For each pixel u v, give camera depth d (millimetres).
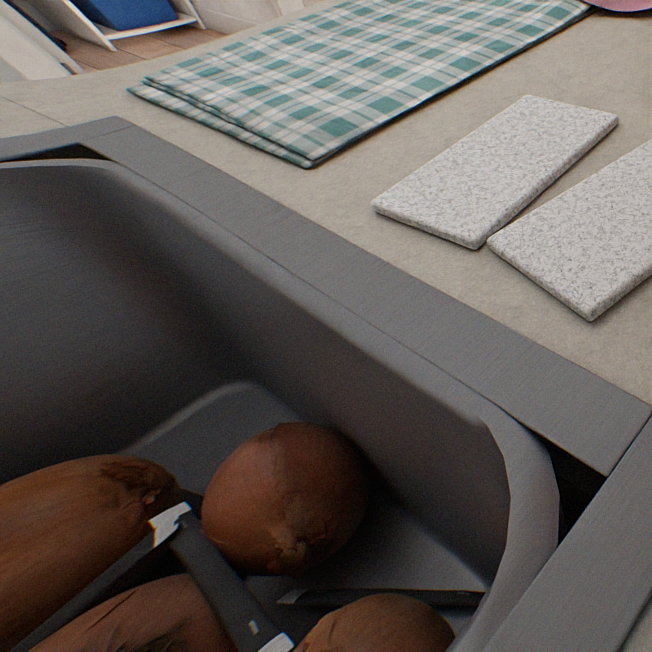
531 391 168
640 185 237
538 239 215
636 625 123
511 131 280
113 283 333
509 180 247
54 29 3291
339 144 286
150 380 365
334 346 208
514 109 297
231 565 272
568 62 353
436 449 205
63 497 278
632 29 386
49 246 311
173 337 365
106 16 3063
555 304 197
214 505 267
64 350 330
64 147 309
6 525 270
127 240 322
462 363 178
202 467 355
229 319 328
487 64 349
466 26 398
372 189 260
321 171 276
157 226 292
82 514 276
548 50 369
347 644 216
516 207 235
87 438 353
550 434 157
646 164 249
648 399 166
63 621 262
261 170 281
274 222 242
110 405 354
